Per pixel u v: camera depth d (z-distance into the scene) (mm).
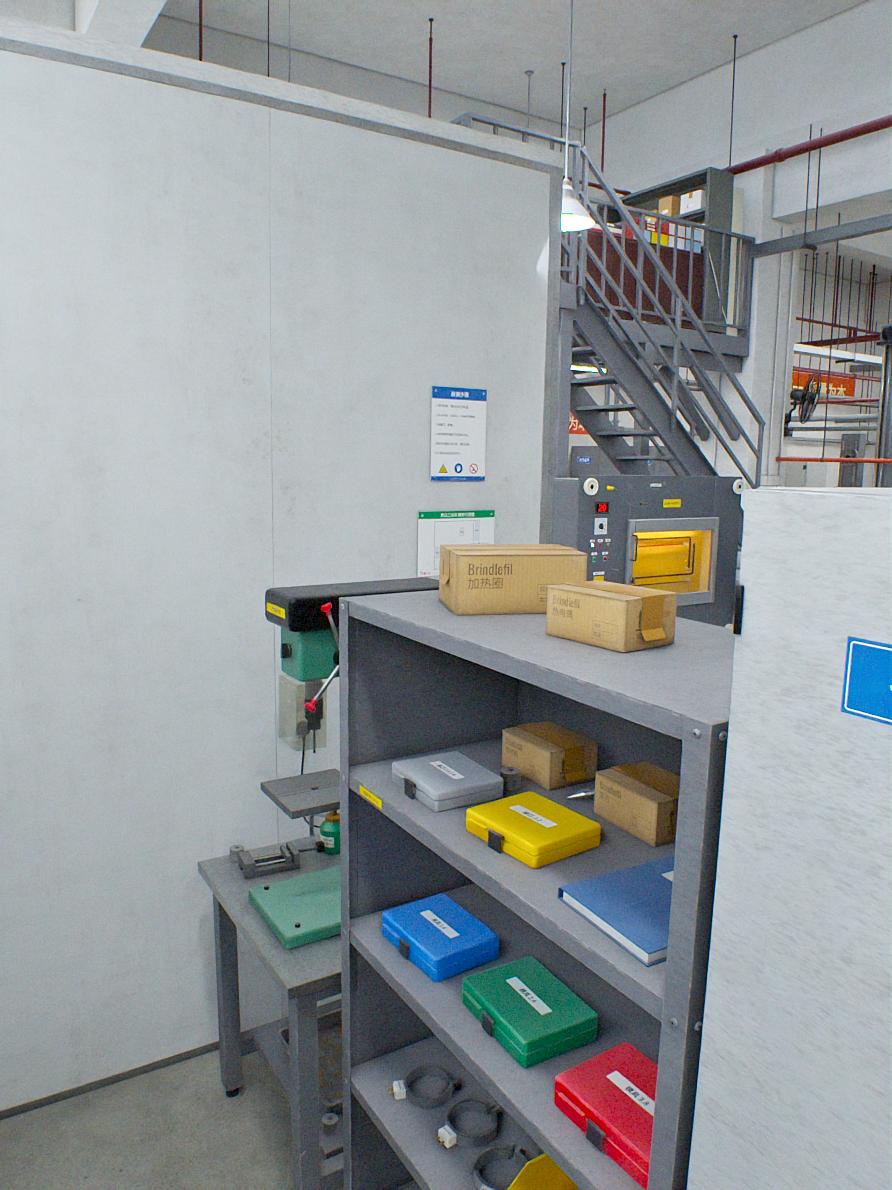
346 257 2448
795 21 7132
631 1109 1184
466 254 2657
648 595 1234
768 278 7794
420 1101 1713
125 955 2390
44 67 1969
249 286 2312
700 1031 961
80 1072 2365
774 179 7651
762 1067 857
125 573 2246
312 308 2416
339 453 2526
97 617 2224
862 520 729
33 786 2195
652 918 1123
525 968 1526
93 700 2248
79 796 2262
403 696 1767
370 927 1745
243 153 2249
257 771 2530
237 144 2237
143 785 2352
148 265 2165
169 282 2199
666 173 8734
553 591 1314
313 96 2326
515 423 2849
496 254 2716
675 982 956
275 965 1837
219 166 2221
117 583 2239
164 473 2264
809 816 794
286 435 2430
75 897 2292
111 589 2233
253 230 2295
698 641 1306
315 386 2455
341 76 8173
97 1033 2376
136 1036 2440
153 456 2242
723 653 1226
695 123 8360
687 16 7133
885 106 6704
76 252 2070
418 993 1527
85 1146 2185
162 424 2242
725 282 7695
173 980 2478
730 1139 898
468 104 8952
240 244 2282
